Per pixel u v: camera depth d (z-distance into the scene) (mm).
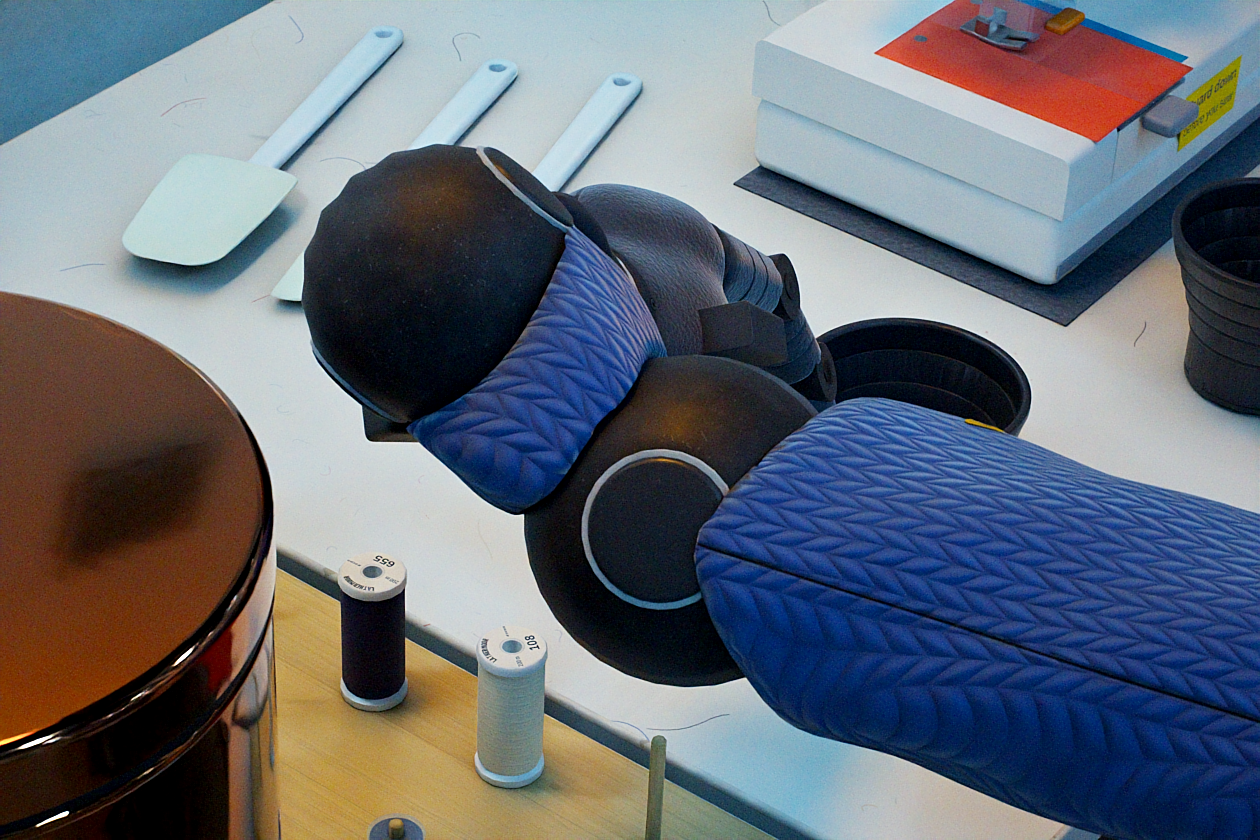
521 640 1064
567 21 1580
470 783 1085
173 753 728
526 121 1494
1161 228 1439
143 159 1449
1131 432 1304
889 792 1111
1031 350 1351
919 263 1404
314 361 1318
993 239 1386
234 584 740
